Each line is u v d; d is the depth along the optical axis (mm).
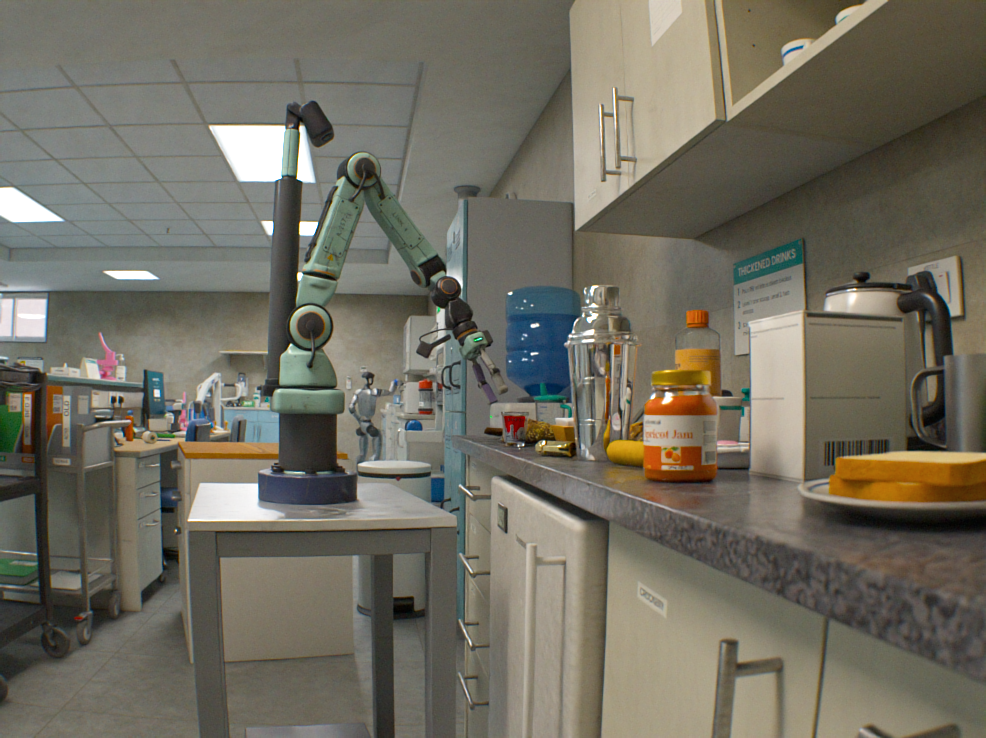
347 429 9832
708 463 691
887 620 278
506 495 1171
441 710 1080
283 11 2592
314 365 1240
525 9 2610
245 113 3986
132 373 9458
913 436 809
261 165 4929
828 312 674
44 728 1820
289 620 2709
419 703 2314
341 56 3004
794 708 405
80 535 2669
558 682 827
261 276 8542
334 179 5311
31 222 6162
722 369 1750
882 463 419
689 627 566
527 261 3050
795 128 1093
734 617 494
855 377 674
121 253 7424
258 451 2820
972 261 929
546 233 3068
